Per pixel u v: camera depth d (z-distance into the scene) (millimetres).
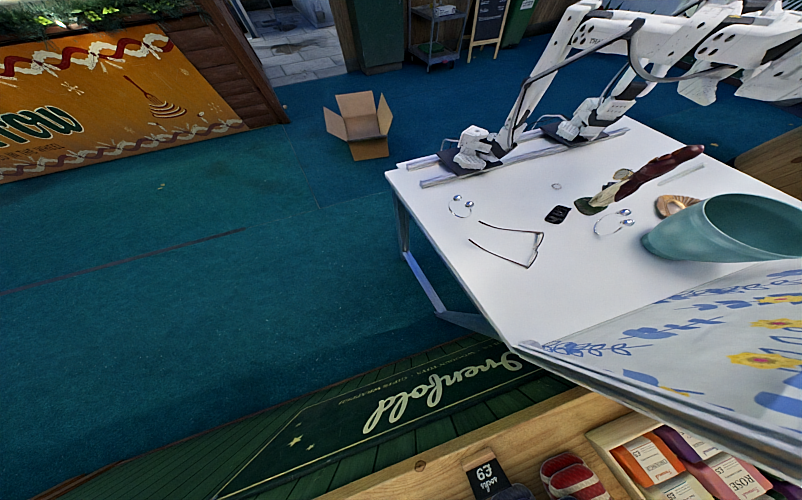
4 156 1690
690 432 112
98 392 1027
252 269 1328
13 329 1205
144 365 1078
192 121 1878
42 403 1015
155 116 1758
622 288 327
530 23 2829
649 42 193
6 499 852
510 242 377
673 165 278
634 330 247
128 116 1702
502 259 361
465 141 409
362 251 1356
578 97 2147
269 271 1315
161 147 1998
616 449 275
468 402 437
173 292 1274
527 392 417
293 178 1735
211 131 2006
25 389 1048
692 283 326
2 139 1592
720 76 235
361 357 1050
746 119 1844
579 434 303
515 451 298
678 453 274
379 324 1125
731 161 1217
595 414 314
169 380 1039
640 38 194
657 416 127
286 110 2287
